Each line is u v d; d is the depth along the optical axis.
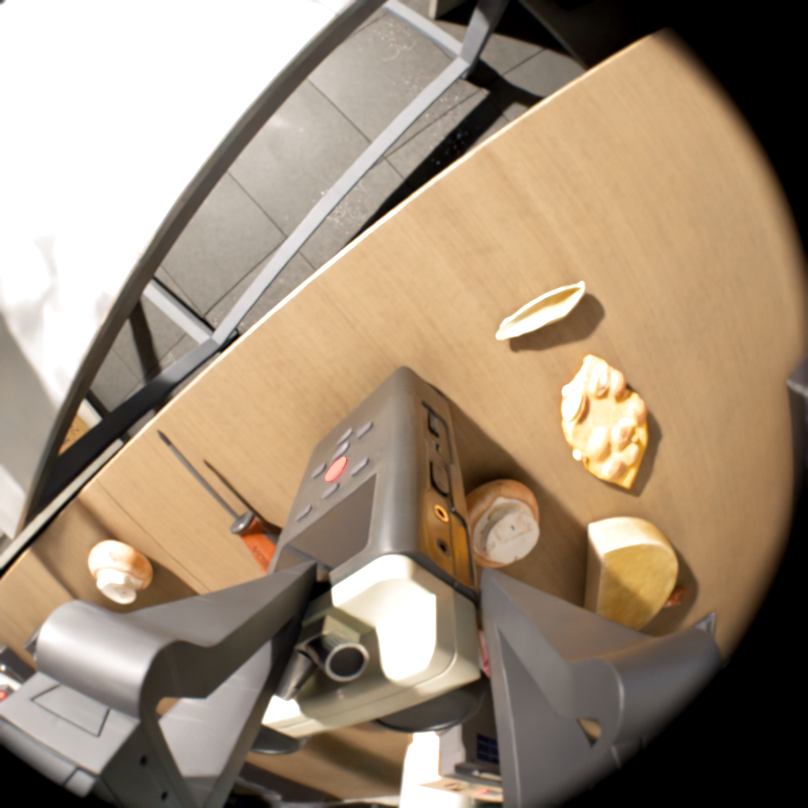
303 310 0.219
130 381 1.262
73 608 0.052
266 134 0.967
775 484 0.202
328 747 0.398
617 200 0.173
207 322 1.159
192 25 0.202
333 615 0.099
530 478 0.232
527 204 0.184
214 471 0.261
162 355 1.214
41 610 0.388
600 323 0.197
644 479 0.221
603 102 0.156
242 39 0.204
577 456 0.216
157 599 0.322
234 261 1.092
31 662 0.488
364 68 0.874
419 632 0.085
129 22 0.202
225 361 0.235
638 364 0.199
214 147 0.231
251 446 0.251
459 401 0.223
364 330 0.218
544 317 0.198
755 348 0.178
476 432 0.227
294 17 0.195
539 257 0.192
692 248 0.171
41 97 0.227
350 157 0.962
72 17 0.200
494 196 0.186
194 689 0.053
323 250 1.051
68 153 0.241
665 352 0.194
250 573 0.289
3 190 0.257
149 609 0.070
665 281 0.181
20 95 0.227
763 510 0.211
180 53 0.210
